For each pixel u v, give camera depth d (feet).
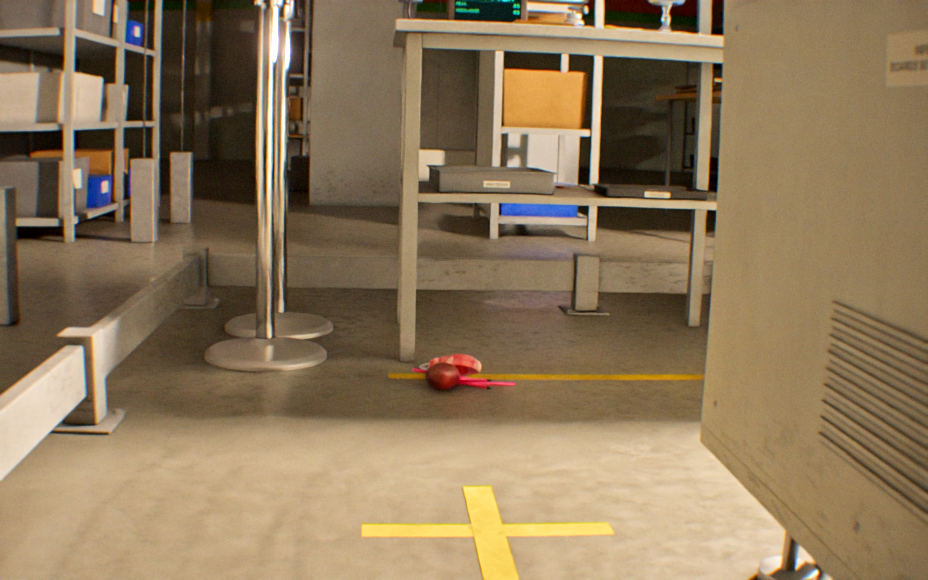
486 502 5.614
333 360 8.851
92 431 6.513
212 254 11.059
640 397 7.896
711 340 4.724
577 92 18.349
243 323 9.846
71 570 4.477
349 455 6.353
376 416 7.218
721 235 4.559
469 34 8.440
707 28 10.333
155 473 5.859
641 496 5.746
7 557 4.542
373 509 5.468
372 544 5.000
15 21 17.078
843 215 3.278
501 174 8.858
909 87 2.790
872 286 3.060
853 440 3.142
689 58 8.601
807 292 3.581
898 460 2.842
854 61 3.159
